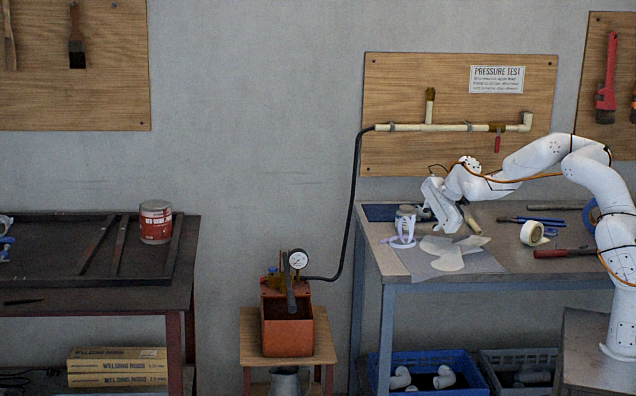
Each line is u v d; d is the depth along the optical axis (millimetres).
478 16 2765
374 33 2754
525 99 2857
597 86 2868
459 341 3191
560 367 2416
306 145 2866
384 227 2693
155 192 2875
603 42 2816
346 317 3110
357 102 2830
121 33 2662
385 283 2339
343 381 3206
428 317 3142
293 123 2835
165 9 2667
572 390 1992
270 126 2831
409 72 2787
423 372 2995
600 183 2024
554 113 2907
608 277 2398
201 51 2723
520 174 2212
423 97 2822
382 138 2859
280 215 2946
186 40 2706
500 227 2720
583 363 2081
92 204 2869
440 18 2756
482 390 2725
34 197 2842
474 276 2356
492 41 2799
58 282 2300
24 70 2674
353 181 2822
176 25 2687
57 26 2637
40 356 3053
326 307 3088
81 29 2647
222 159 2856
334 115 2838
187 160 2846
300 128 2843
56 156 2800
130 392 2765
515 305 3159
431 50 2791
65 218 2802
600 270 2396
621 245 1963
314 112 2828
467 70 2803
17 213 2796
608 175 2018
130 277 2325
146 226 2612
